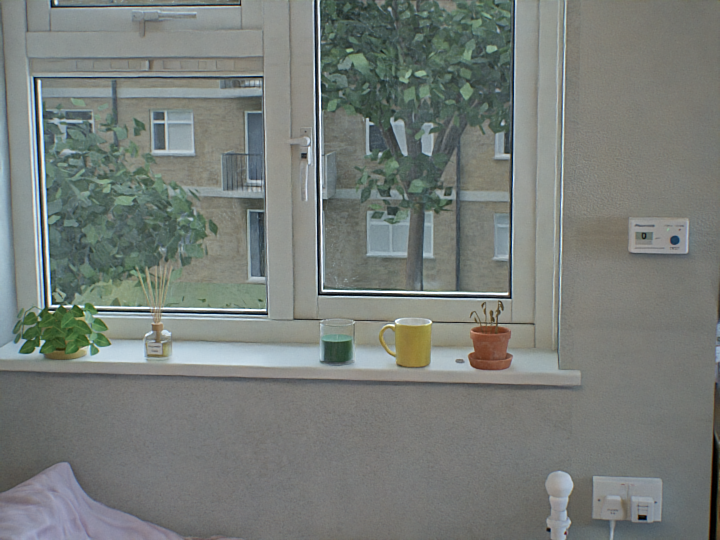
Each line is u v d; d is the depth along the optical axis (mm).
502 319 3221
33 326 3356
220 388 3110
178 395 3126
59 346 3054
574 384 2973
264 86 3180
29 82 3262
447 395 3045
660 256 2930
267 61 3168
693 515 3020
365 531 3125
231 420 3120
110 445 3169
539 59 3088
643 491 2988
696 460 2997
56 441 3185
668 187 2903
